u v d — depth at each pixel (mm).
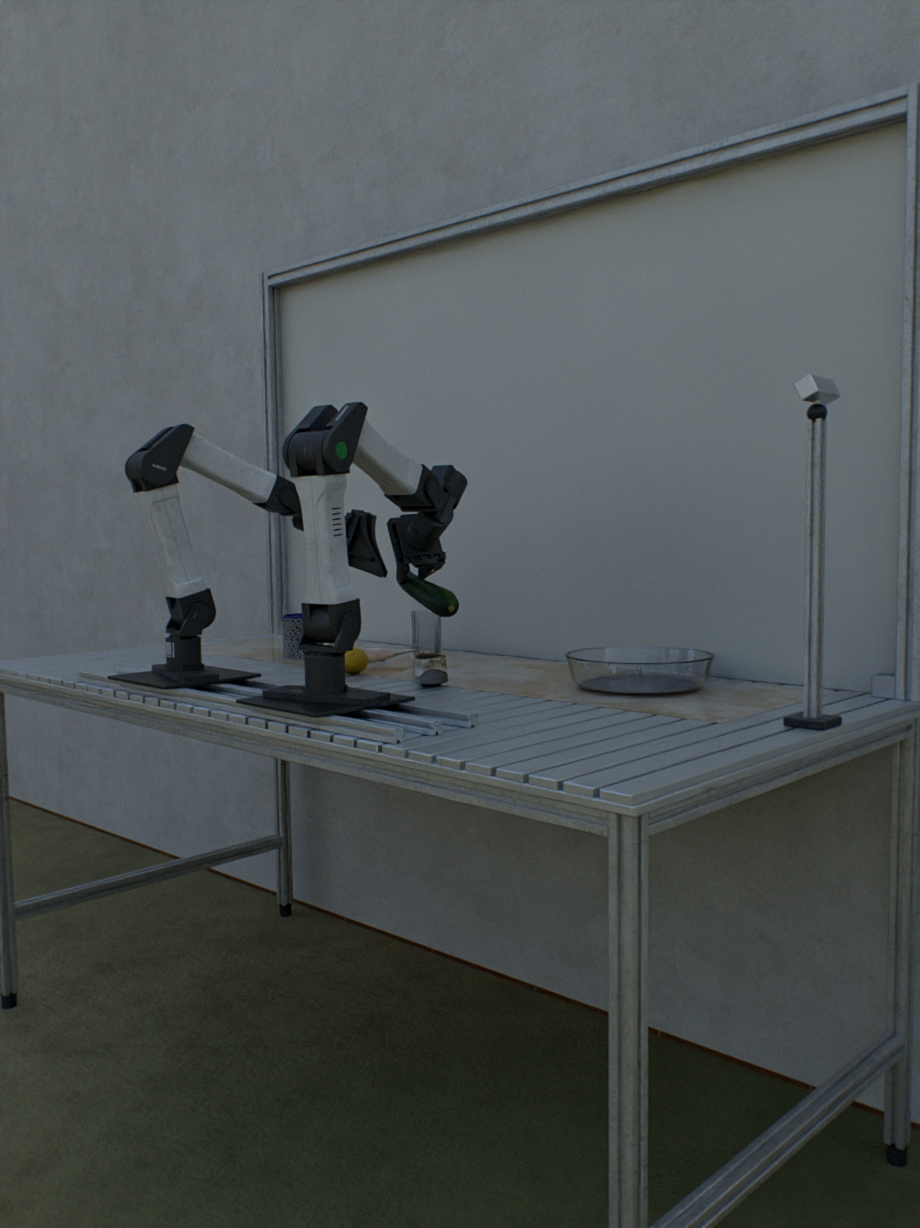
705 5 2017
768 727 1520
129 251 3417
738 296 1924
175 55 3174
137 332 3418
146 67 3281
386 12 2579
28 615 4067
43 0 3672
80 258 3625
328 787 2930
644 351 2069
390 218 2618
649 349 2061
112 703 1965
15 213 3914
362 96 2654
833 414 1816
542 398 2252
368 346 2618
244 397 3063
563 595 2249
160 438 1873
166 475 1858
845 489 1811
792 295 1853
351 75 2675
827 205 1799
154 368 3367
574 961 2391
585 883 2354
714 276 1954
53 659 2411
